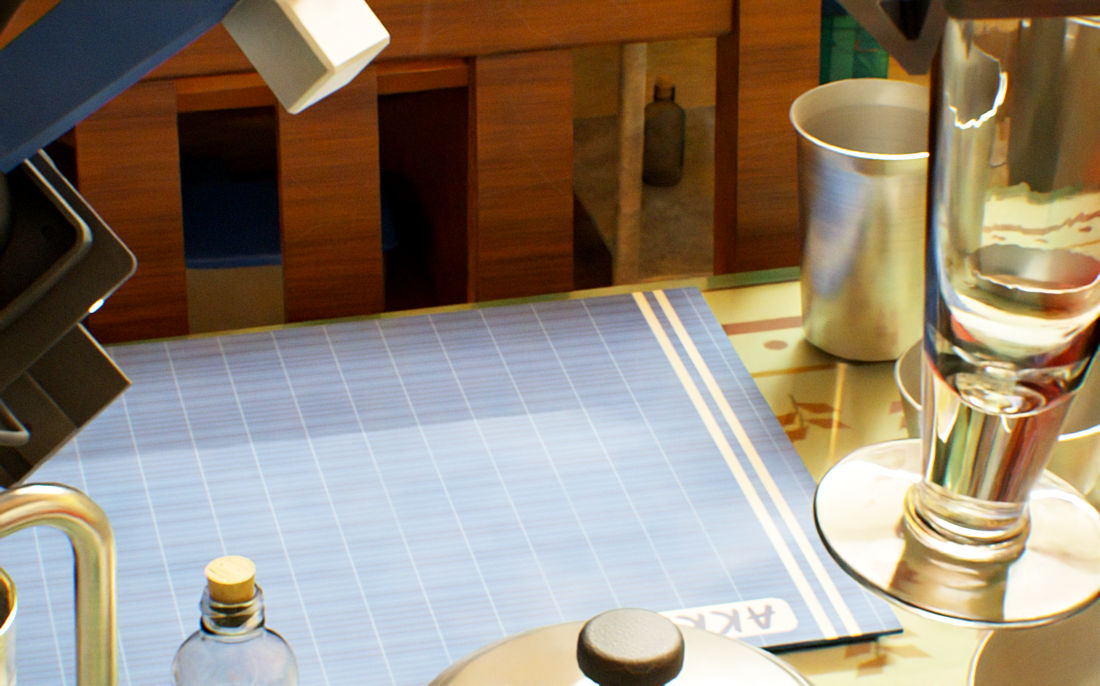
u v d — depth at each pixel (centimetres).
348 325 128.8
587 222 303.8
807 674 109.4
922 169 122.4
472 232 255.6
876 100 128.2
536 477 118.7
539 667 94.6
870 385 127.1
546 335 128.3
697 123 294.4
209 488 117.6
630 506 117.1
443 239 265.4
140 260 132.3
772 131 135.4
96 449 119.9
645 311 130.3
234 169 291.2
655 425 122.2
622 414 122.9
